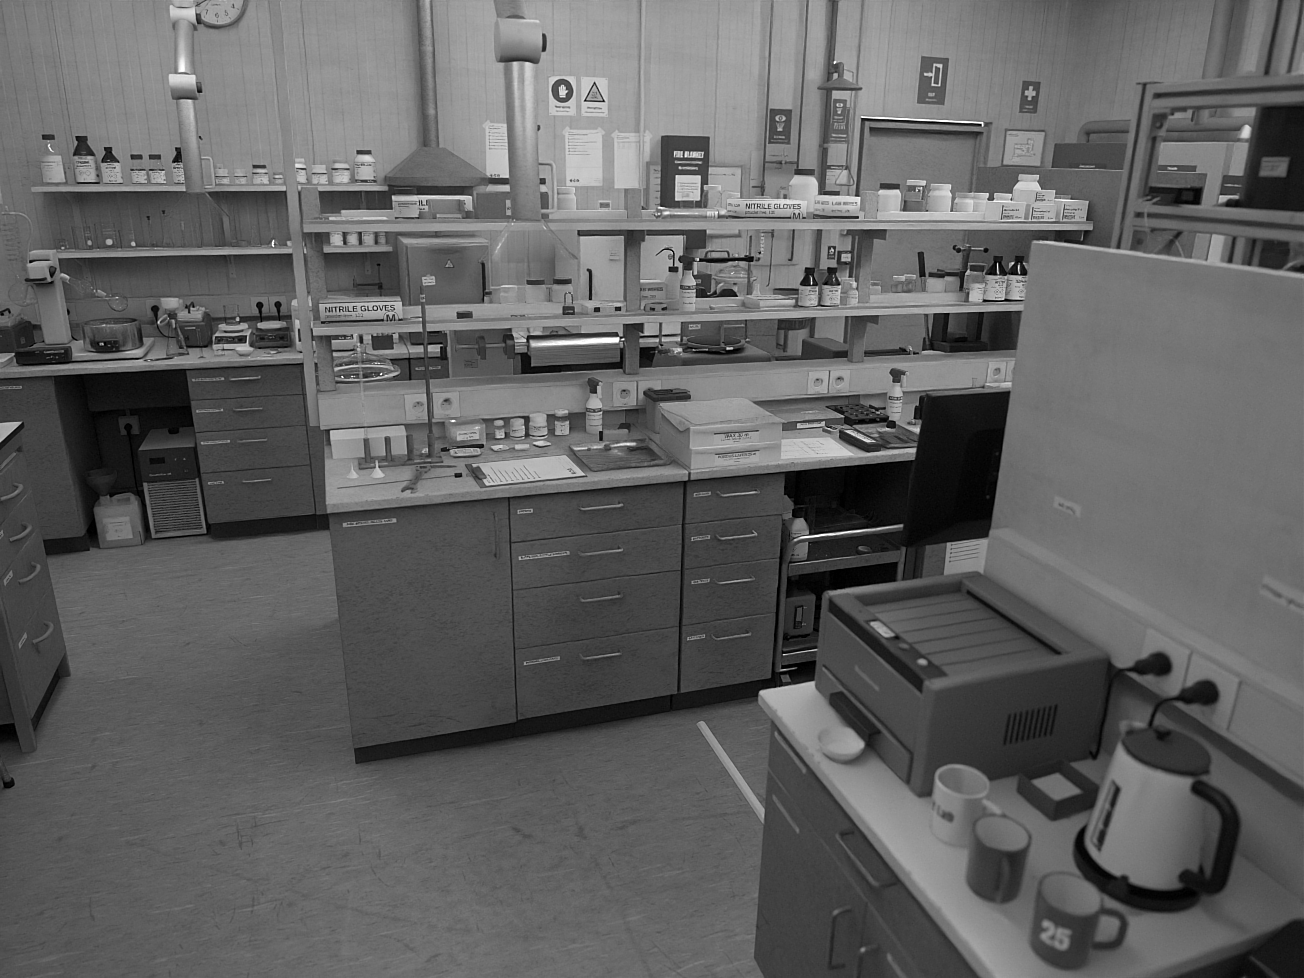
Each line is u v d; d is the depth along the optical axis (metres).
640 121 5.236
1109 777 1.356
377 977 2.154
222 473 4.459
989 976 1.219
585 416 3.309
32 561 3.069
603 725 3.153
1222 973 1.282
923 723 1.511
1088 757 1.665
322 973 2.159
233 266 4.821
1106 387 1.616
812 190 3.364
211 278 4.818
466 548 2.736
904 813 1.514
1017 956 1.237
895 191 3.485
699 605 3.058
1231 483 1.398
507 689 2.931
